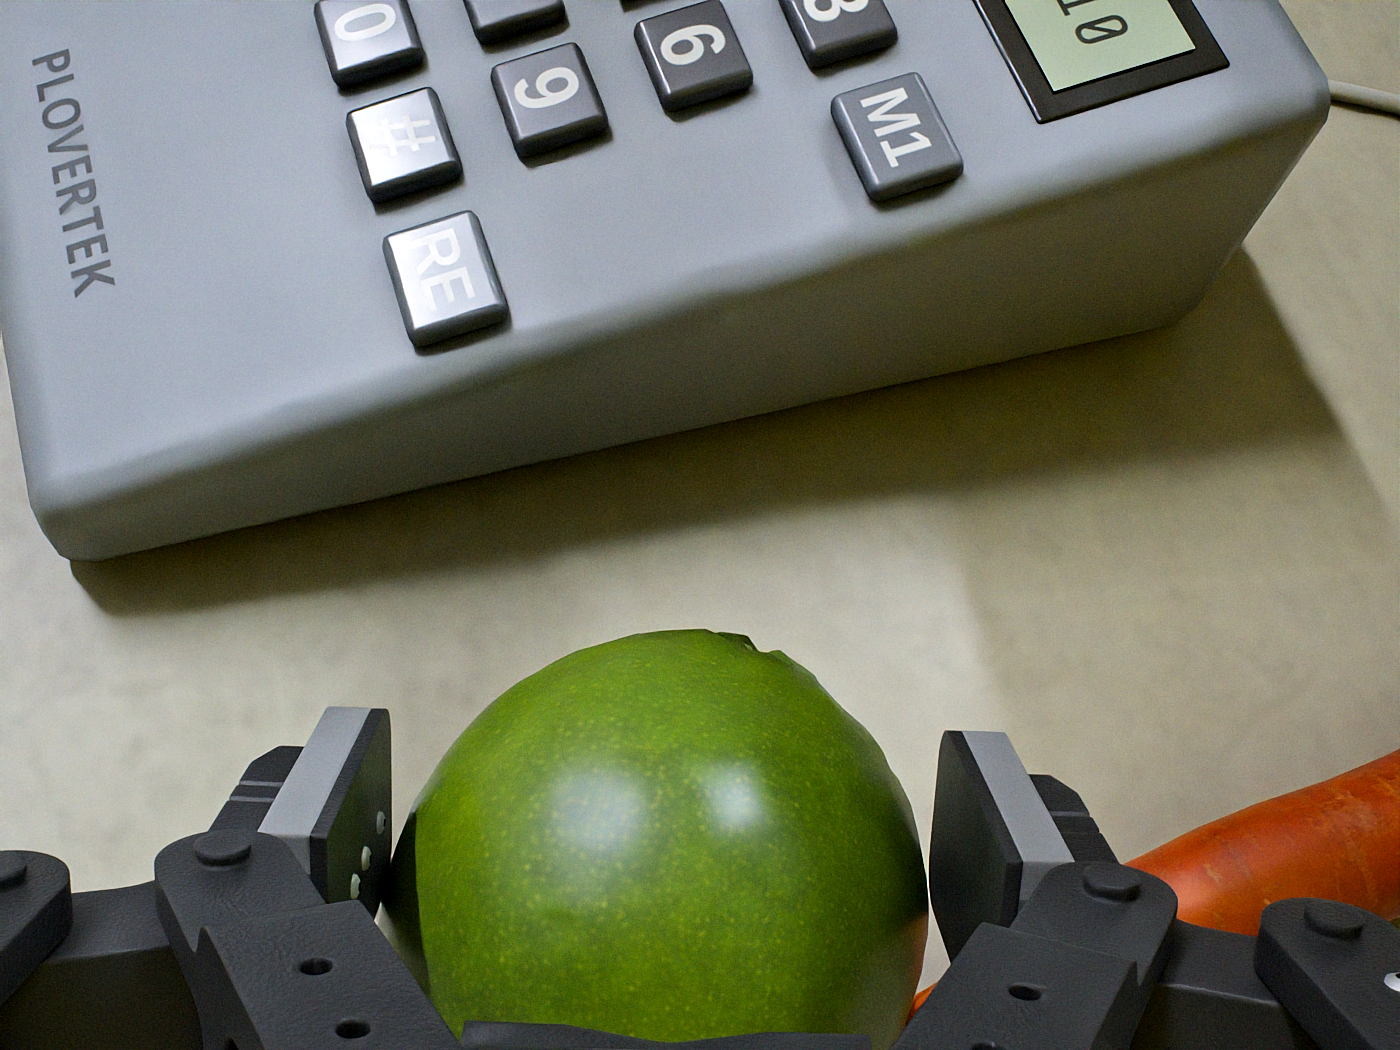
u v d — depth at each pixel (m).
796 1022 0.165
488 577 0.243
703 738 0.174
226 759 0.226
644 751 0.172
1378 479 0.272
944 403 0.268
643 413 0.242
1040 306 0.251
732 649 0.191
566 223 0.227
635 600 0.245
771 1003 0.164
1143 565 0.259
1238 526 0.265
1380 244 0.297
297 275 0.227
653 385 0.235
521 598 0.243
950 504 0.259
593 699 0.178
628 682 0.180
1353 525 0.268
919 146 0.223
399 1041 0.108
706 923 0.163
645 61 0.234
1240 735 0.247
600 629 0.242
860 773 0.180
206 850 0.141
